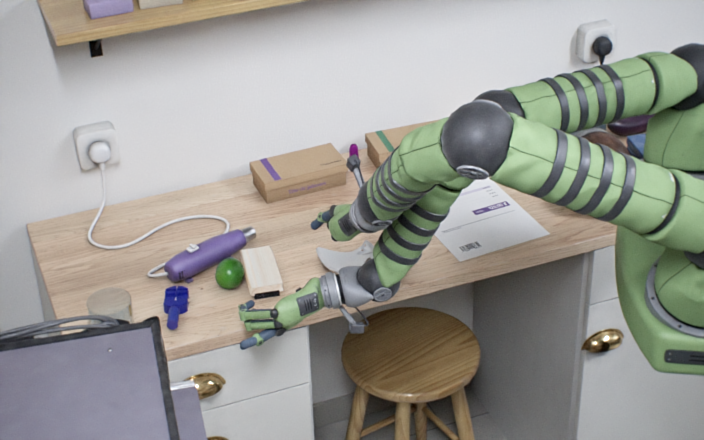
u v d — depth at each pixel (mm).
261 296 2499
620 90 2161
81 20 2390
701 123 2237
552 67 3065
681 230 1816
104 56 2634
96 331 2018
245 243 2618
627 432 2999
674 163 2253
